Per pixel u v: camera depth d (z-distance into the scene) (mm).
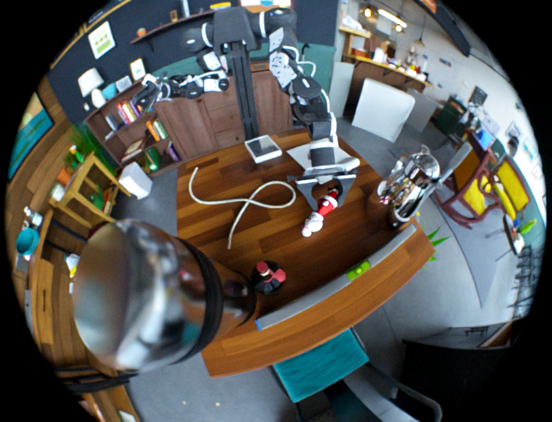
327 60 1258
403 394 361
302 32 926
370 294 279
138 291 51
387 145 1781
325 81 1516
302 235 360
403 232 293
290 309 235
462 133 1790
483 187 864
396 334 712
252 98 509
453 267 868
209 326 92
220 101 1141
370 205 357
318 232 362
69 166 679
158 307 55
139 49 557
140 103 260
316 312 272
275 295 294
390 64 1376
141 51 587
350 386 570
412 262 302
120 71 618
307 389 305
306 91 255
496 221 990
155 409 372
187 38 249
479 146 563
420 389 279
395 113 1503
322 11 688
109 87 576
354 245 340
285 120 1544
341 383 338
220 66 407
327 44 1069
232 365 218
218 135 1439
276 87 1186
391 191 282
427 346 443
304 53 1157
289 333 253
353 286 292
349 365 333
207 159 525
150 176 1561
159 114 994
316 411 490
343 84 1661
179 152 1478
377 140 1834
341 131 1920
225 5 480
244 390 602
